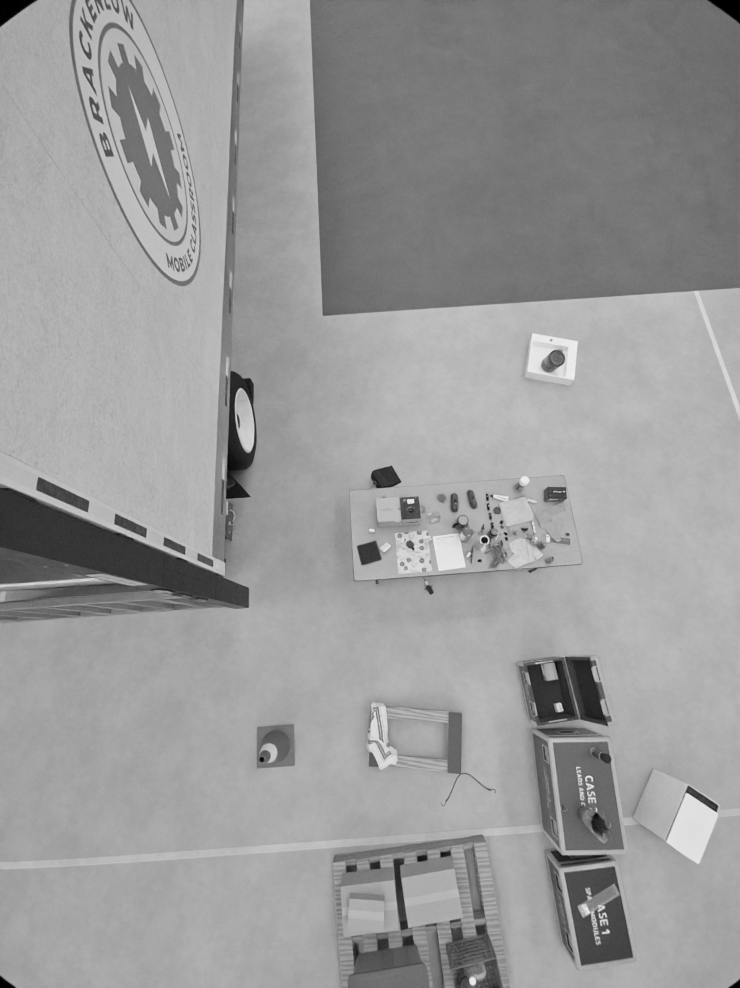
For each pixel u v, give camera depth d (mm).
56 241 1698
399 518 3469
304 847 3589
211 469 3199
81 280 1836
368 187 5747
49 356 1617
